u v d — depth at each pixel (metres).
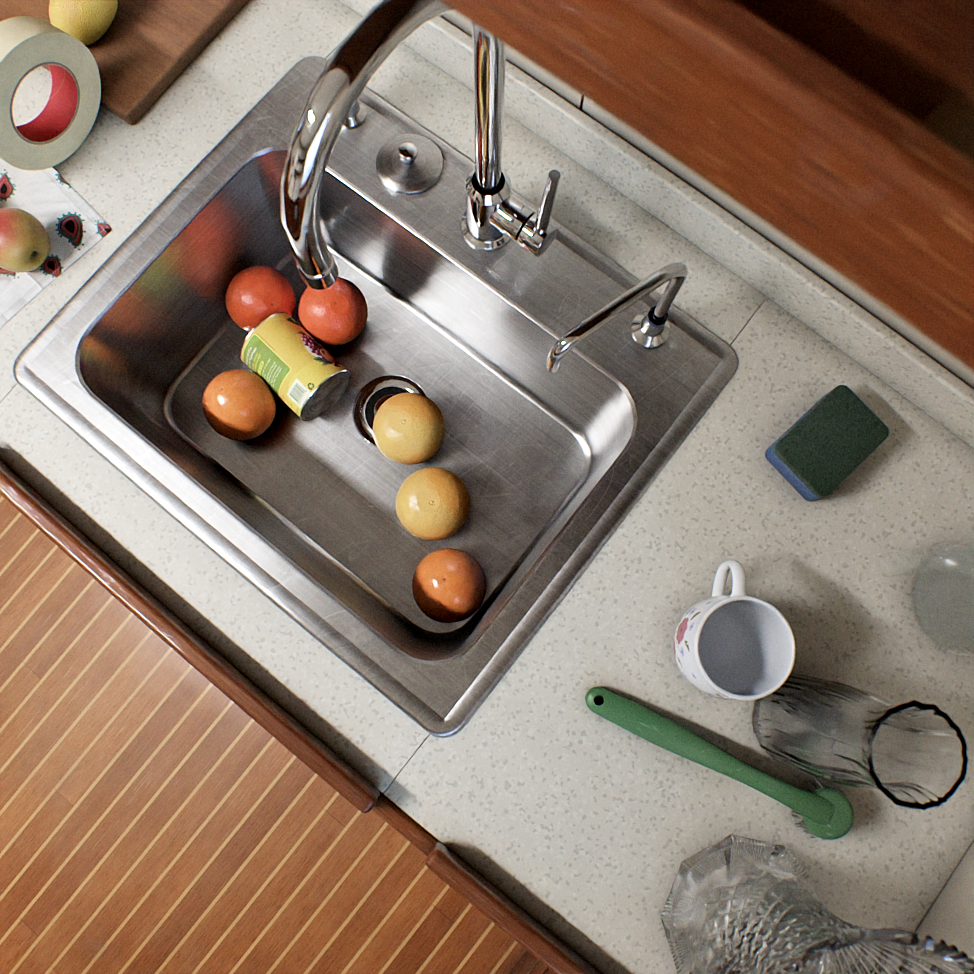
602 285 0.756
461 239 0.765
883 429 0.699
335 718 0.681
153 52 0.786
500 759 0.675
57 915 1.471
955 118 0.215
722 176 0.219
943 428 0.733
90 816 1.508
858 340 0.714
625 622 0.698
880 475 0.724
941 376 0.680
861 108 0.179
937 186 0.176
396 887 1.486
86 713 1.545
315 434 0.905
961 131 0.214
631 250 0.766
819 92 0.180
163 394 0.907
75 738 1.536
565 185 0.779
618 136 0.724
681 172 0.712
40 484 0.720
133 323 0.795
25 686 1.555
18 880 1.483
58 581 1.595
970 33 0.220
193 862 1.493
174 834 1.502
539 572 0.704
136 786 1.519
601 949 0.646
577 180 0.781
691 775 0.673
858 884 0.655
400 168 0.770
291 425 0.907
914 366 0.689
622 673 0.689
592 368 0.749
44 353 0.742
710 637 0.686
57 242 0.765
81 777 1.522
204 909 1.476
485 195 0.748
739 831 0.664
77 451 0.726
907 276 0.202
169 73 0.787
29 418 0.732
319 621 0.694
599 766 0.674
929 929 0.635
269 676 0.688
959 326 0.204
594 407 0.821
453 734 0.678
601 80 0.219
